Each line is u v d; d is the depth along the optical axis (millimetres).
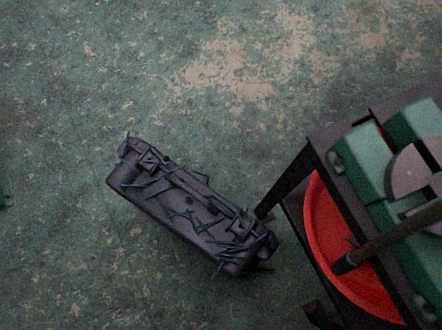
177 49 1360
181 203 859
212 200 839
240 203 1211
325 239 783
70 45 1359
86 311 1123
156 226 1190
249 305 1129
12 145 1259
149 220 1195
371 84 1327
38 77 1325
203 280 1147
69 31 1374
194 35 1375
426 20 1392
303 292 1140
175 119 1288
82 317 1119
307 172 581
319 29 1384
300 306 1130
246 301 1132
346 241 783
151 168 855
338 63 1348
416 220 306
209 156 1254
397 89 1322
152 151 872
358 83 1327
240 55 1355
